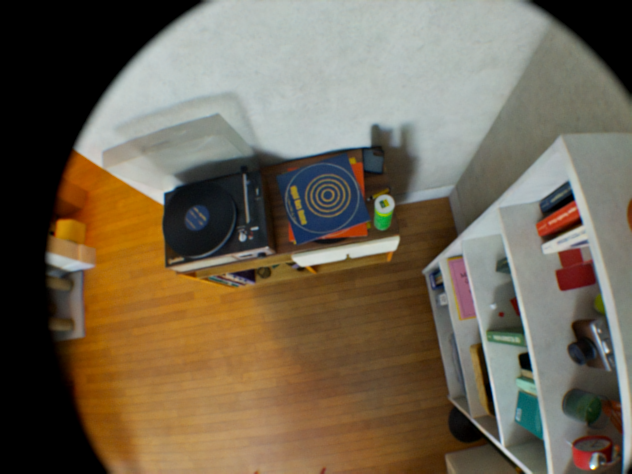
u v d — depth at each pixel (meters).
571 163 0.439
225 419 1.669
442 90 0.926
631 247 0.416
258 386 1.699
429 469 1.615
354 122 1.025
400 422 1.660
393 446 1.639
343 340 1.734
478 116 1.095
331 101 0.900
